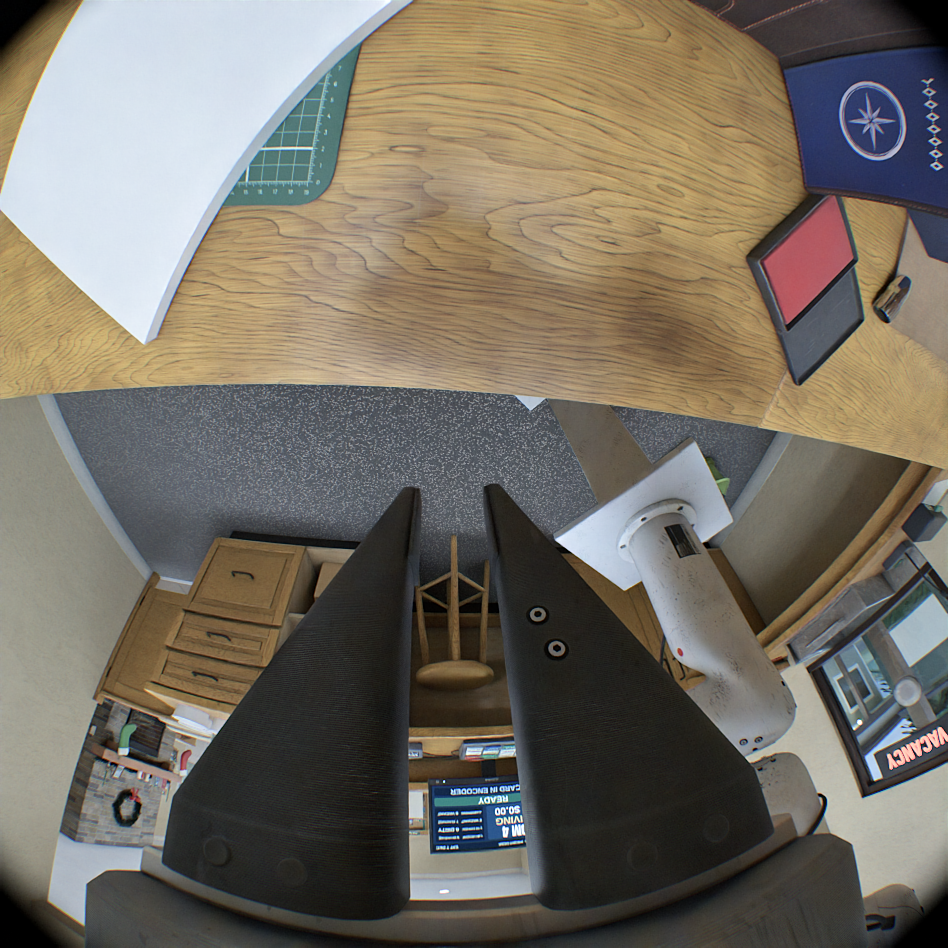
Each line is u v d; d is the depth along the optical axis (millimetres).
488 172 158
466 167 156
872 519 723
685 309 212
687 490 422
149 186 116
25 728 551
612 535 464
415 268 191
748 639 278
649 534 423
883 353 225
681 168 152
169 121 95
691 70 108
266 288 186
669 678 52
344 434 1303
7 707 499
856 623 935
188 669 947
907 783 380
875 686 6204
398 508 95
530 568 76
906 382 246
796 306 192
